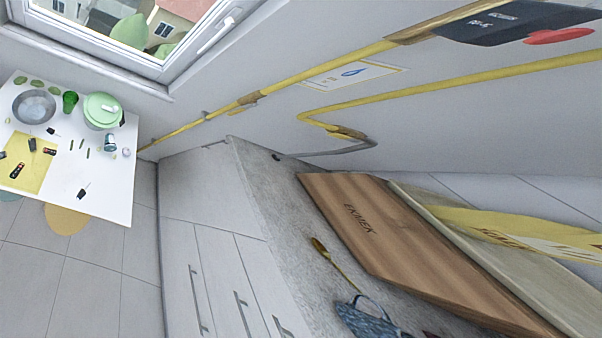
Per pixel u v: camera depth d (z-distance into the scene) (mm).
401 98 632
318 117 753
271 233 721
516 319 625
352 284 710
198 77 711
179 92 811
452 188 848
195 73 698
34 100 867
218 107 832
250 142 999
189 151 1272
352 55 503
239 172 874
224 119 896
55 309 1022
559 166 746
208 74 688
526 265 720
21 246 1101
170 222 1217
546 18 381
